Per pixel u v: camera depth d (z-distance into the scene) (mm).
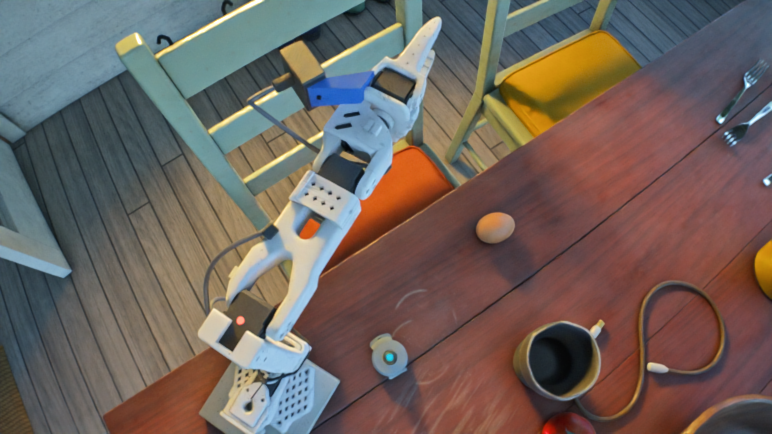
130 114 1554
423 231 616
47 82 1456
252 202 781
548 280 591
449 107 1543
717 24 747
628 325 569
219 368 556
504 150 1486
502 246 608
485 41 901
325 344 566
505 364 556
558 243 608
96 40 1443
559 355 545
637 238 609
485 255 604
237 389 516
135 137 1520
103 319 1305
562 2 909
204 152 621
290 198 348
